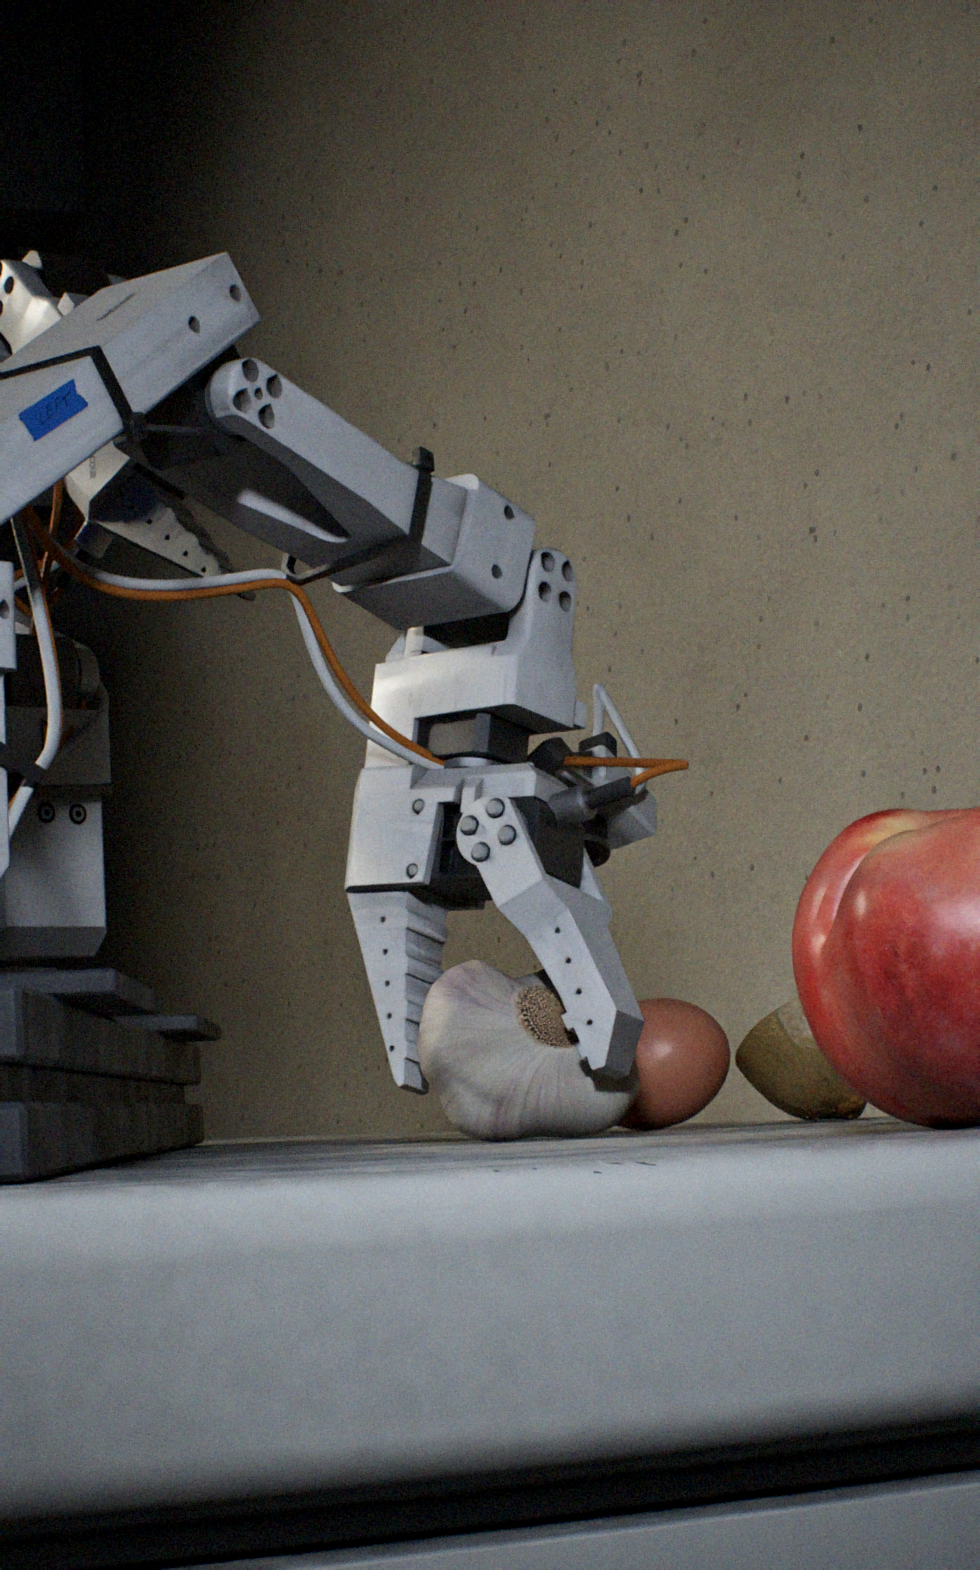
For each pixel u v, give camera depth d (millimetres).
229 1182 591
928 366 1257
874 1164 647
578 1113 969
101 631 2011
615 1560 606
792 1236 632
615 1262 612
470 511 979
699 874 1406
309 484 940
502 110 1556
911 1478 659
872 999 751
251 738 1814
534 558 1002
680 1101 1097
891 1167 649
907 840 757
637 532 1449
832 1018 772
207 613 1867
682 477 1416
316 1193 590
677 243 1418
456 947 1602
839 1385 634
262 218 1800
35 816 1130
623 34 1456
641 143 1444
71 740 1135
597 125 1477
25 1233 559
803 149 1331
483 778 992
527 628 996
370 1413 585
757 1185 632
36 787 842
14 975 734
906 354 1270
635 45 1447
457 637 1036
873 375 1289
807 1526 627
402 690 1018
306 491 974
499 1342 599
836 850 788
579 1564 602
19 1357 554
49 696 901
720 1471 637
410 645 1026
